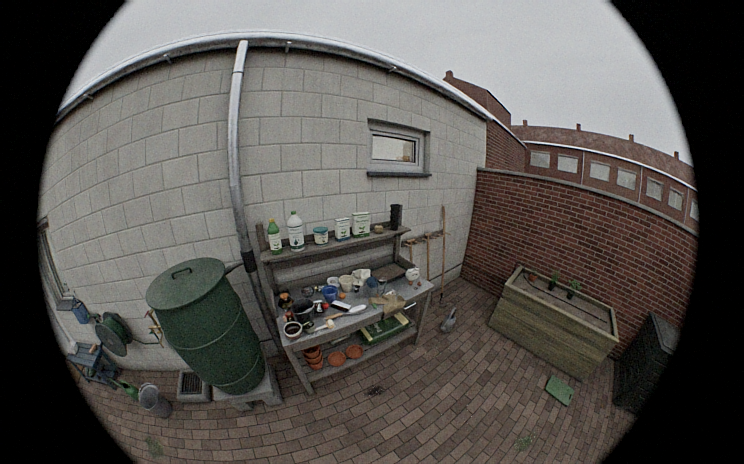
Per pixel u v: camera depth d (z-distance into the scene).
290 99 1.012
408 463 0.563
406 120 1.547
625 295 0.562
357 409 1.057
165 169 0.682
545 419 0.490
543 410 0.587
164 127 0.586
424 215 2.027
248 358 0.790
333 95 1.153
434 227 2.191
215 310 0.647
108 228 0.419
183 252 0.880
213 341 0.587
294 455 0.577
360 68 1.168
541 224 1.696
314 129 1.175
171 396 0.562
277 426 0.790
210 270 0.755
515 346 1.439
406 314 2.066
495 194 2.249
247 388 0.761
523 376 1.042
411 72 1.287
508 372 1.159
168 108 0.555
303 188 1.268
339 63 1.073
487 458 0.425
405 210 1.849
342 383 1.306
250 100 0.874
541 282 1.641
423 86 1.525
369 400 1.144
